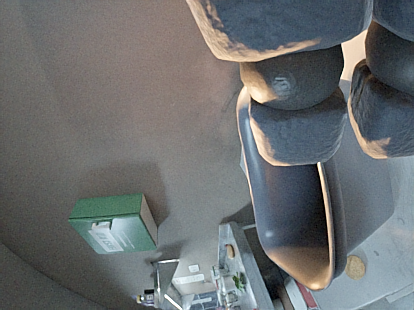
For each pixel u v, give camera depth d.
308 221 0.201
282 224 0.200
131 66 0.463
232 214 0.979
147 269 1.216
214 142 0.679
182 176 0.739
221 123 0.639
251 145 0.222
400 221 0.120
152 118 0.571
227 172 0.782
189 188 0.788
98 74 0.449
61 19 0.325
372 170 0.126
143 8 0.379
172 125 0.602
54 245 0.854
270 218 0.202
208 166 0.739
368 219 0.115
